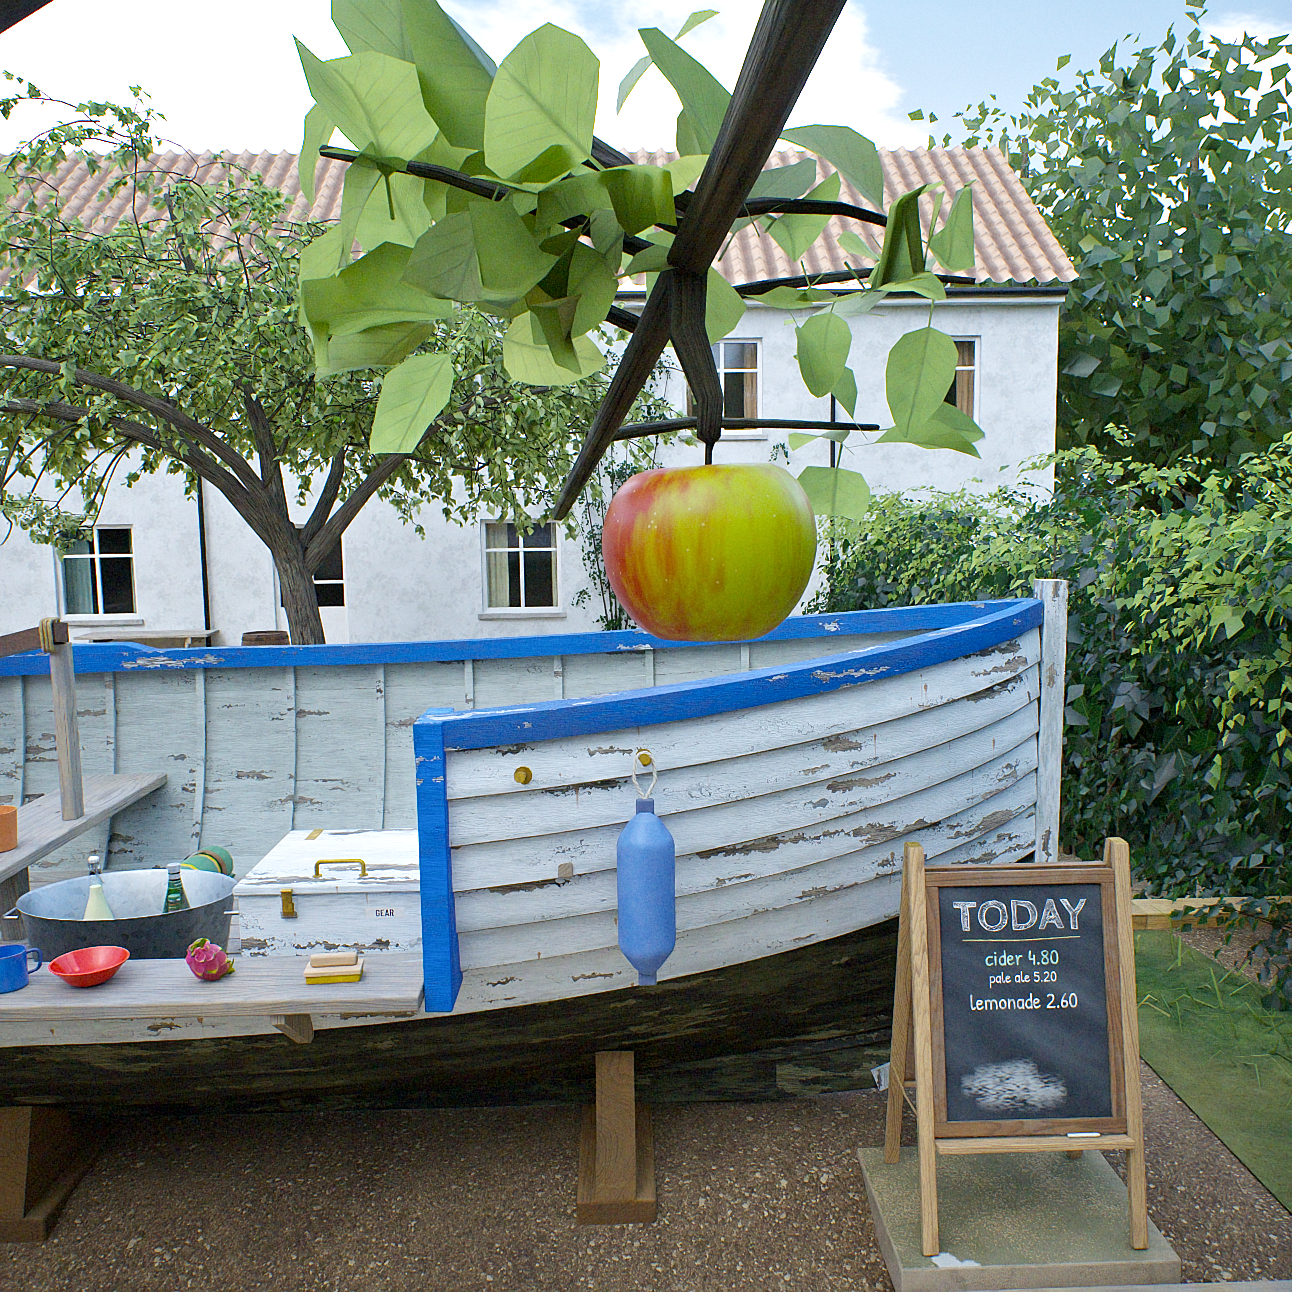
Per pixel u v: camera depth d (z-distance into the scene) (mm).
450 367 468
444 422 10023
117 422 9735
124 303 9209
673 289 378
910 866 2671
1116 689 6767
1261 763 6022
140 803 3939
